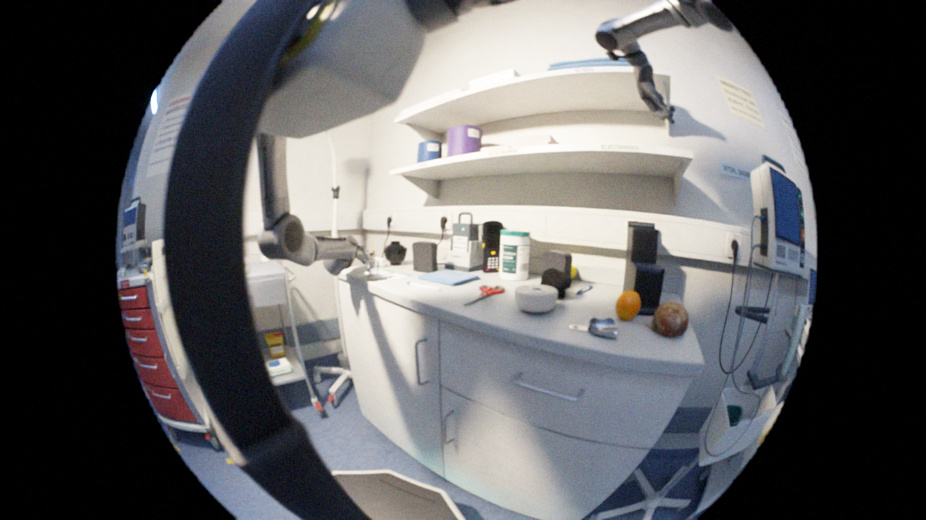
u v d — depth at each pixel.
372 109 0.289
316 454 0.161
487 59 1.086
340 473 0.520
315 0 0.100
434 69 1.330
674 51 0.447
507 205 1.117
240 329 0.128
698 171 0.569
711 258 0.532
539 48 0.895
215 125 0.081
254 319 0.145
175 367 0.257
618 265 0.835
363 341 0.905
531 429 0.474
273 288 0.927
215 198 0.102
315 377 1.380
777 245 0.132
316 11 0.134
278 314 1.343
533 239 0.988
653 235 0.575
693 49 0.347
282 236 0.427
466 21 1.129
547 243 1.016
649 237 0.581
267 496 0.252
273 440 0.119
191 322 0.077
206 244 0.098
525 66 0.963
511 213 1.039
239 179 0.122
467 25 1.130
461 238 1.069
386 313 0.771
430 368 0.665
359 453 0.867
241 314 0.132
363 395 1.011
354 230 1.805
